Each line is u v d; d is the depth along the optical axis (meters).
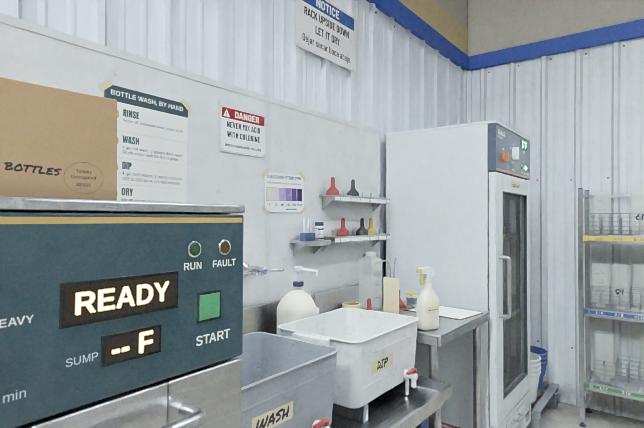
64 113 0.890
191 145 1.652
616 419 3.190
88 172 0.921
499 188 2.397
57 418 0.608
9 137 0.824
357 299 2.491
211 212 0.805
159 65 1.549
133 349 0.686
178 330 0.750
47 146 0.868
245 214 1.859
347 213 2.446
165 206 0.730
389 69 2.858
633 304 3.206
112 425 0.664
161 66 1.555
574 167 3.426
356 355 1.478
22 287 0.573
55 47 1.294
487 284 2.370
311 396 1.284
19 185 0.834
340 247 2.393
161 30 1.578
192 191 1.654
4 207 0.557
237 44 1.866
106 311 0.654
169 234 0.737
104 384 0.654
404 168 2.658
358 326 1.993
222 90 1.767
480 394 2.275
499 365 2.378
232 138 1.801
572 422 3.130
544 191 3.530
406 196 2.648
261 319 1.907
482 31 3.830
